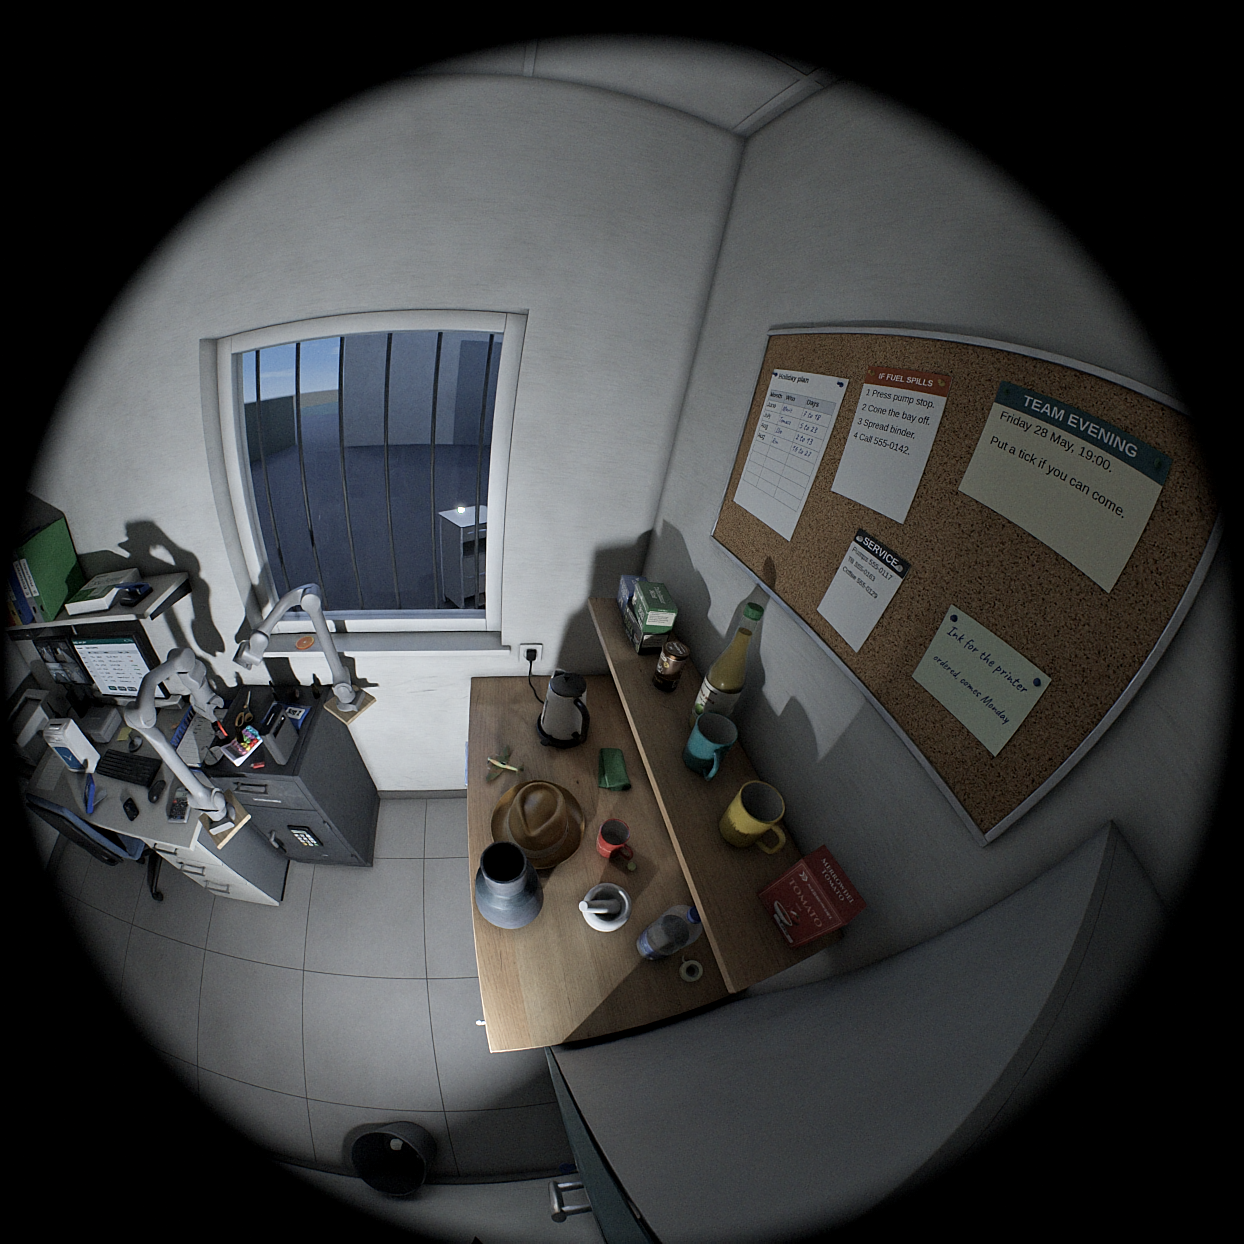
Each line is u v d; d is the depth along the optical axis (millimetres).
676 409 990
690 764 687
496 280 646
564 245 621
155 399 422
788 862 558
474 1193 358
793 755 624
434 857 1589
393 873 1458
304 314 530
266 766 900
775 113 281
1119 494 135
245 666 913
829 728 546
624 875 924
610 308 763
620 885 899
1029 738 245
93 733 615
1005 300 176
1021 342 184
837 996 306
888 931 378
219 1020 539
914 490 371
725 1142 87
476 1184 416
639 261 685
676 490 1050
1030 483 226
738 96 252
